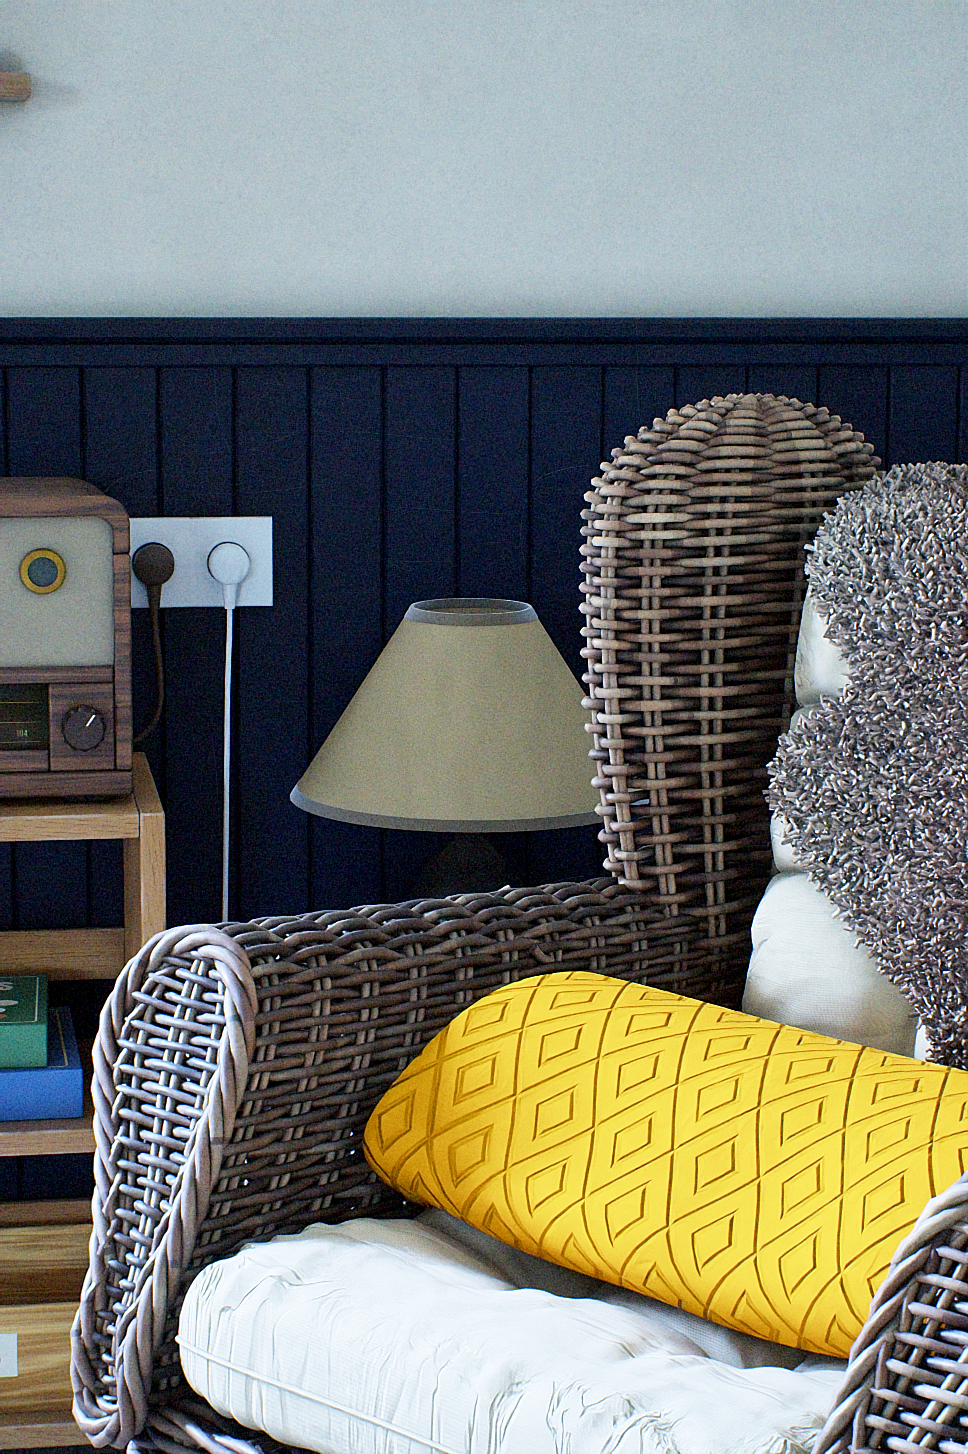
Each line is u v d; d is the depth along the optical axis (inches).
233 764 119.25
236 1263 81.89
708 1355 78.72
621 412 119.39
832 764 92.26
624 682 95.74
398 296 118.11
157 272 116.48
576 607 120.40
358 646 119.26
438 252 118.07
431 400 118.11
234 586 116.87
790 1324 76.11
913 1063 81.84
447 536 119.10
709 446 96.58
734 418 97.28
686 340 119.01
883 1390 67.74
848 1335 74.77
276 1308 79.74
